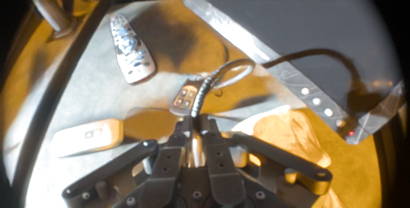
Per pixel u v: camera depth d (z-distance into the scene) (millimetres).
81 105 287
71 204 71
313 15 169
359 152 214
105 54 335
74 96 297
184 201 69
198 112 150
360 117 168
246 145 102
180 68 301
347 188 197
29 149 280
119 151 244
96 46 349
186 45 323
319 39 173
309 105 199
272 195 69
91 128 247
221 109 260
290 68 201
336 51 166
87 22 405
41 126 306
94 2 430
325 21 163
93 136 241
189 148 130
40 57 360
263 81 275
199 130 155
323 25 166
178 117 258
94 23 430
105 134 242
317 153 208
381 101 149
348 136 179
